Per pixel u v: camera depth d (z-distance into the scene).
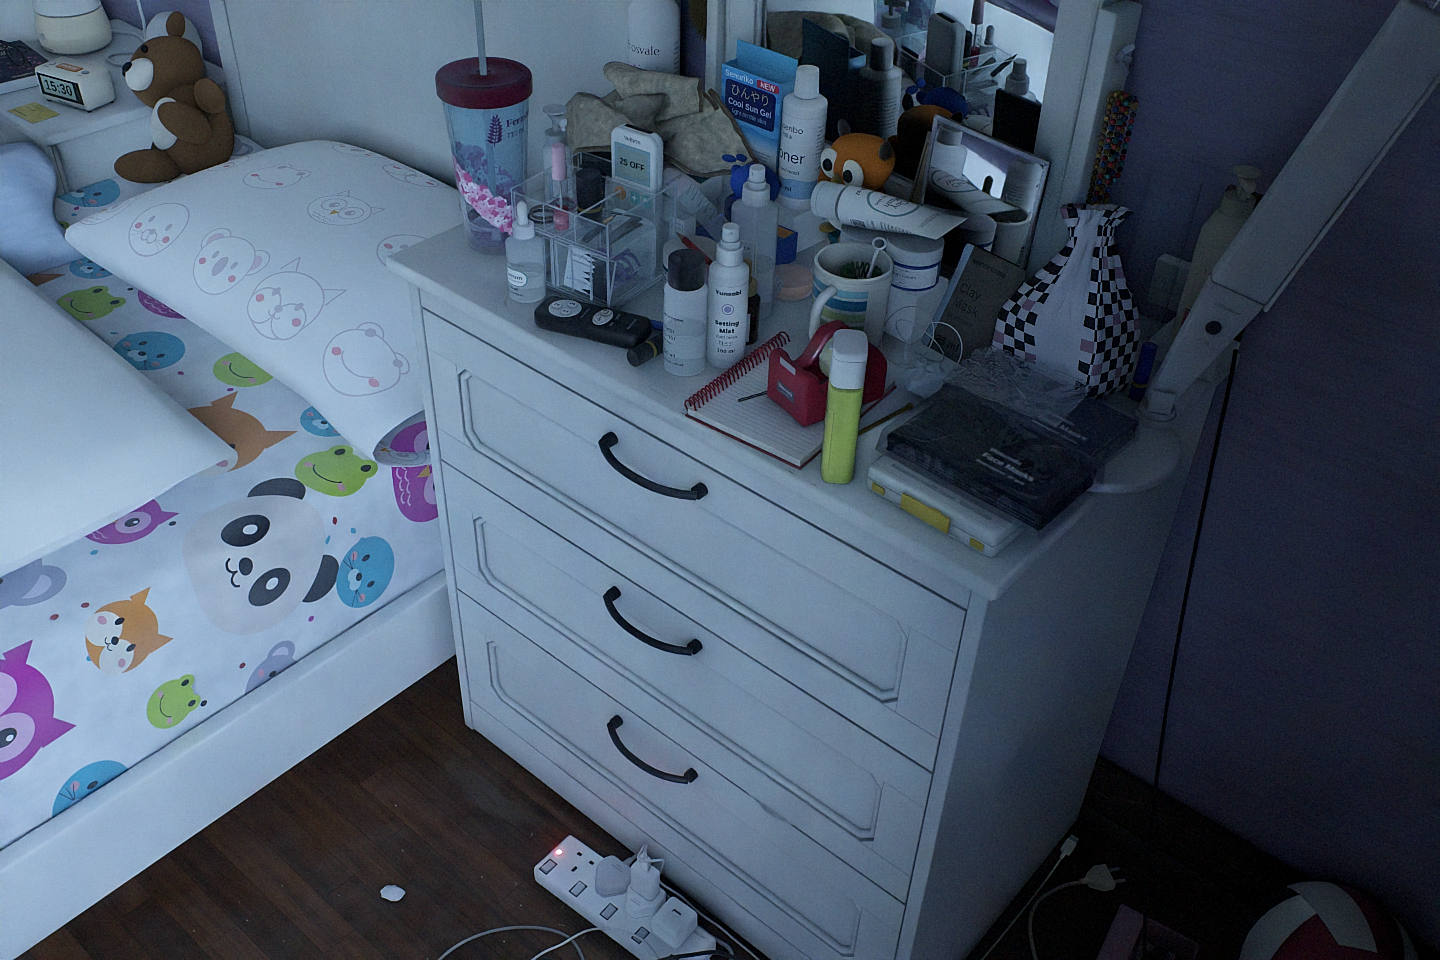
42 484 1.508
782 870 1.626
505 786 1.942
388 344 1.758
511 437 1.578
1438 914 1.639
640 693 1.637
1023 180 1.306
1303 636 1.583
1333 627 1.550
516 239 1.446
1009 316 1.332
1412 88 1.044
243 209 1.936
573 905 1.772
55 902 1.585
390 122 2.238
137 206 2.001
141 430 1.593
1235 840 1.790
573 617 1.679
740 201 1.382
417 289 1.544
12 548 1.479
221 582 1.614
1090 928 1.789
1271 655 1.626
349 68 2.244
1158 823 1.870
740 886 1.696
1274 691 1.648
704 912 1.788
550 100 1.943
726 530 1.382
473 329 1.507
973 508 1.158
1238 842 1.788
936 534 1.170
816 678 1.381
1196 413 1.438
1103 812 1.934
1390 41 1.028
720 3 1.586
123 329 2.004
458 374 1.579
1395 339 1.347
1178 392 1.261
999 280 1.357
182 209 1.956
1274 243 1.148
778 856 1.616
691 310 1.302
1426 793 1.571
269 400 1.873
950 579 1.181
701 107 1.529
